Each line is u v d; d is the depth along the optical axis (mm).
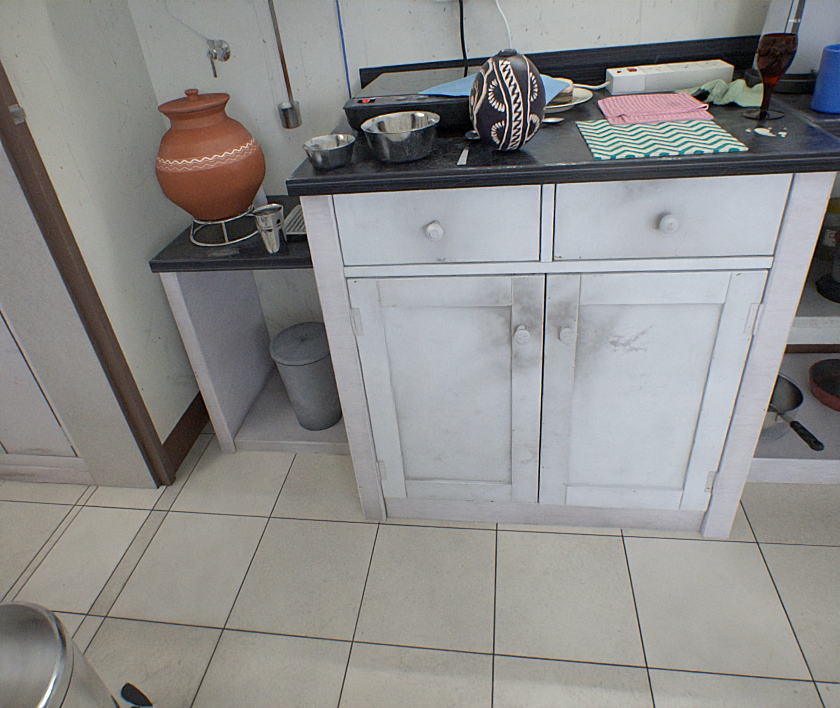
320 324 1670
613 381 1138
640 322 1061
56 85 1230
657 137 956
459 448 1292
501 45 1392
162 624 1274
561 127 1075
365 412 1262
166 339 1632
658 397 1142
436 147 1047
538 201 961
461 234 1012
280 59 1470
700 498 1257
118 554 1446
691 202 924
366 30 1418
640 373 1119
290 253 1325
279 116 1563
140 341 1516
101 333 1362
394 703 1091
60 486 1670
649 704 1045
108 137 1393
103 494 1626
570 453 1253
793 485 1413
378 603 1267
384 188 959
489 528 1403
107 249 1390
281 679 1149
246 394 1785
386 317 1136
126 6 1457
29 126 1160
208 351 1560
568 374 1135
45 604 1345
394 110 1100
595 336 1090
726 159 856
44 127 1198
